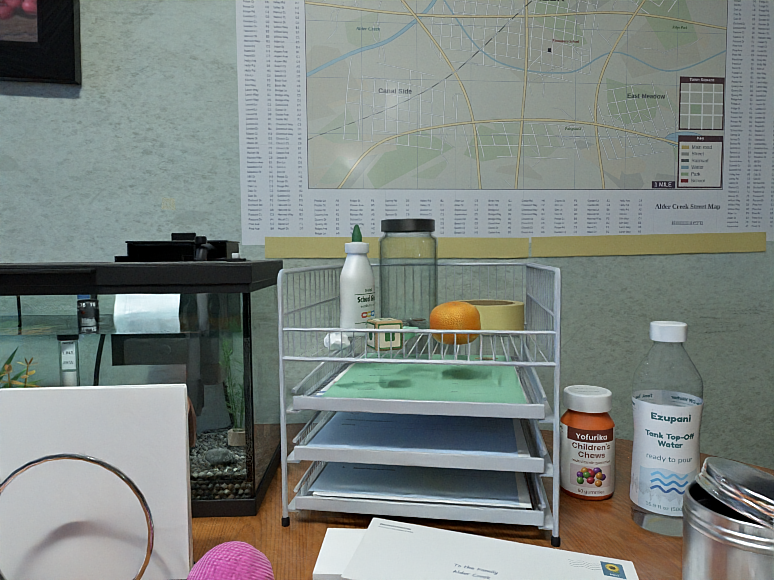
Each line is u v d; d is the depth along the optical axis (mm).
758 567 356
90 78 878
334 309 941
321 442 578
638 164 978
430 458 533
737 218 1004
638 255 990
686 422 520
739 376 1025
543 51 948
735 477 382
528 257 970
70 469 444
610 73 963
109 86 882
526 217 964
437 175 943
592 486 607
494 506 538
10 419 439
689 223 995
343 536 517
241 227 916
